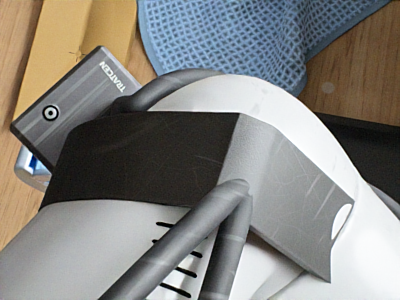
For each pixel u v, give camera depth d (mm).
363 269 218
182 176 191
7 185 767
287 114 221
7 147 779
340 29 812
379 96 791
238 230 182
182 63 803
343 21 815
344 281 215
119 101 247
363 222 223
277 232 194
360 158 769
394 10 821
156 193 193
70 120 284
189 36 813
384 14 820
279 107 221
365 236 222
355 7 820
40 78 782
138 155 201
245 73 798
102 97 287
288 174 197
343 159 227
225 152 188
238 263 181
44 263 192
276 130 193
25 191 765
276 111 219
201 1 825
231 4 807
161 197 191
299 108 227
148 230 187
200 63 803
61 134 283
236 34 812
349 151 771
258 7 816
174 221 189
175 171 193
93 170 211
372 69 800
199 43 810
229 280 177
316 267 208
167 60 803
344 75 799
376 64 802
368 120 783
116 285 161
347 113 786
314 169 206
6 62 809
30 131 281
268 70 793
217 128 192
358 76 798
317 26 812
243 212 184
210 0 824
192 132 196
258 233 191
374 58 804
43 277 187
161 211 191
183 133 197
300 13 786
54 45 793
